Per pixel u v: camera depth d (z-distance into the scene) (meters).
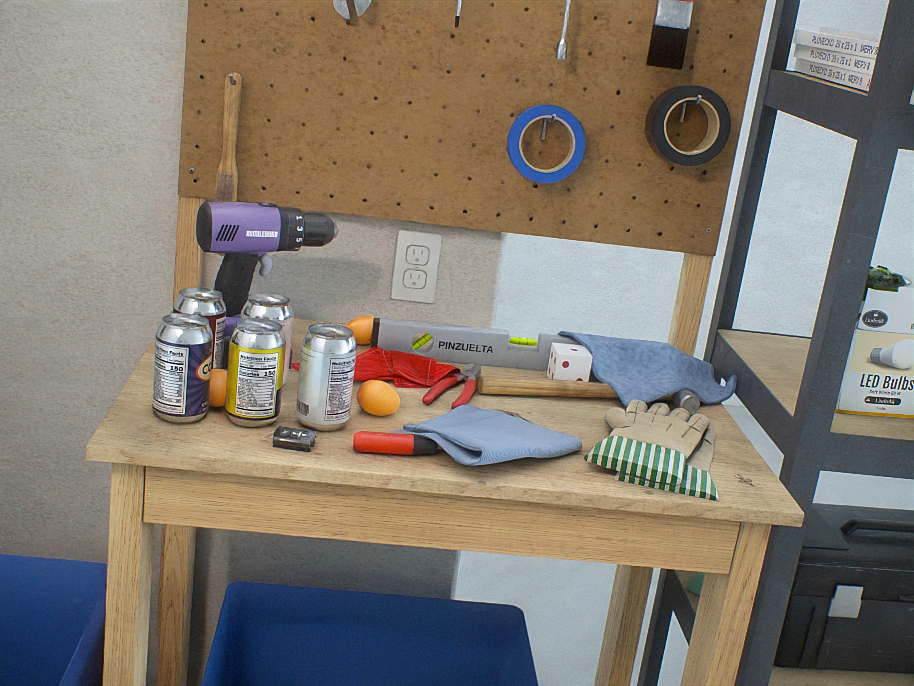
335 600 1.885
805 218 4.257
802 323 4.384
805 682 1.663
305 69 1.692
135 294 1.830
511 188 1.762
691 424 1.527
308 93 1.703
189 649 2.034
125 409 1.402
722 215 1.792
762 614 1.531
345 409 1.412
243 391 1.375
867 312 1.498
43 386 1.870
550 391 1.620
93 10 1.695
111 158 1.762
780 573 1.513
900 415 1.552
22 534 1.949
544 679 2.557
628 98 1.729
